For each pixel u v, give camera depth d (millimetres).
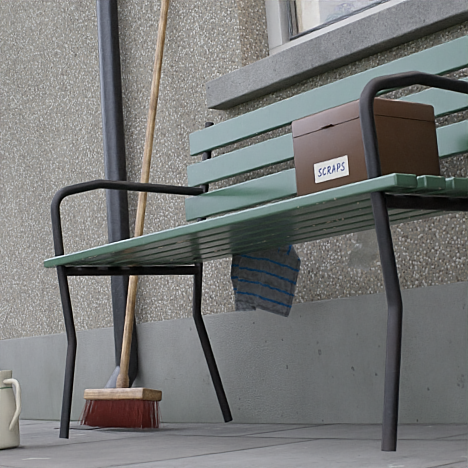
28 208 3917
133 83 3346
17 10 4032
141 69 3310
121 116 3331
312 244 2663
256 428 2633
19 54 4007
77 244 3616
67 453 2225
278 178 2592
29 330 3899
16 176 4003
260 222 2021
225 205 2761
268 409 2766
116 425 2843
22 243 3953
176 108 3151
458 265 2282
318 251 2644
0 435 2410
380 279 2471
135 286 2958
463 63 2165
